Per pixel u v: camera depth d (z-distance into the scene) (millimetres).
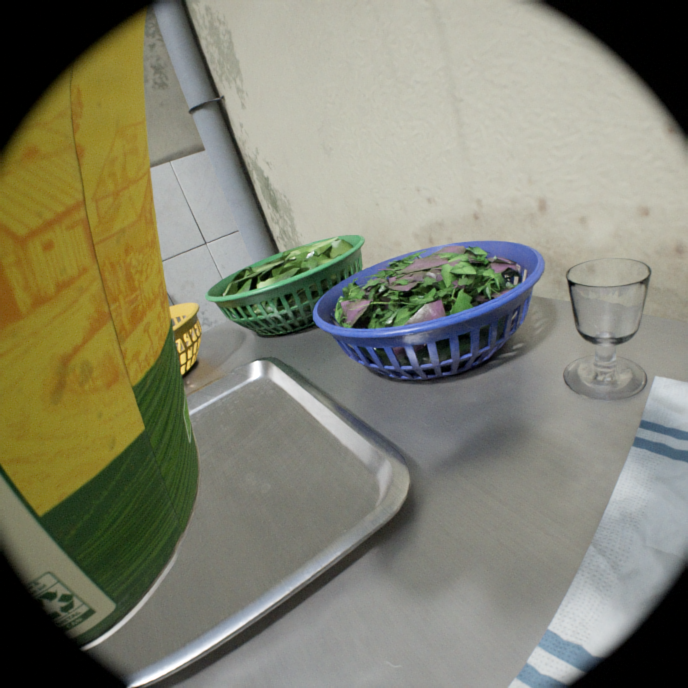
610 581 142
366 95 512
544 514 186
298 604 183
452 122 416
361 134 569
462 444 252
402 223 597
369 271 454
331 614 174
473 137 403
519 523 186
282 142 813
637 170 275
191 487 67
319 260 538
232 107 956
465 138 413
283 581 178
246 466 303
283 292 484
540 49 286
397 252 649
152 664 149
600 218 327
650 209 282
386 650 151
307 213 888
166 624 189
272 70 688
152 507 50
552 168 344
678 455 181
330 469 269
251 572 209
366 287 366
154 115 1038
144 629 188
